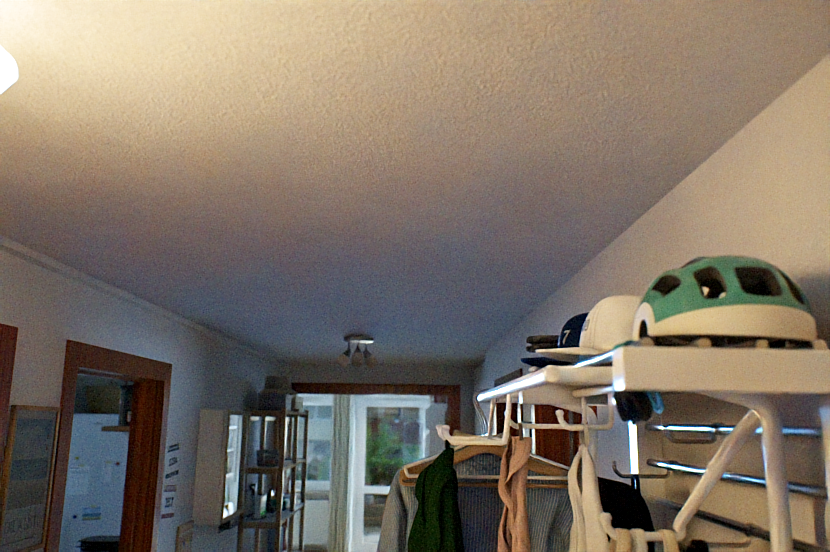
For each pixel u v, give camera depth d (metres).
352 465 10.353
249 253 2.208
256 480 5.681
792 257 1.065
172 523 3.677
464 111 1.176
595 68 1.029
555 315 2.769
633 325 1.048
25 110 1.204
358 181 1.527
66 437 2.500
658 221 1.635
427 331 4.062
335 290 2.817
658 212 1.637
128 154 1.394
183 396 3.807
